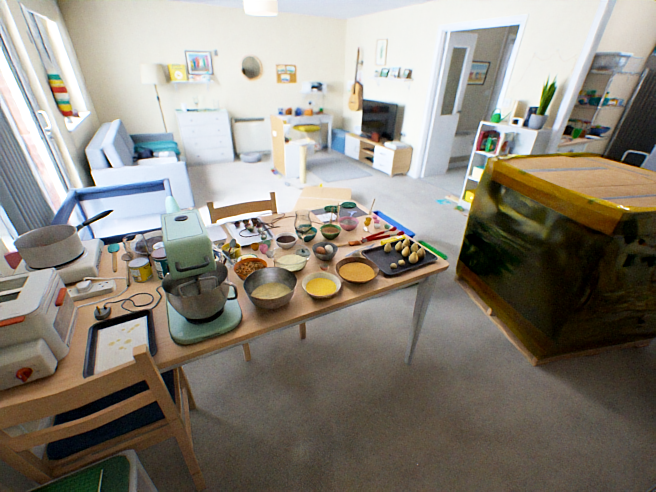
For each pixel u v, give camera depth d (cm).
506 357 190.5
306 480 131.3
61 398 75.8
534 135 324.8
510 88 338.5
